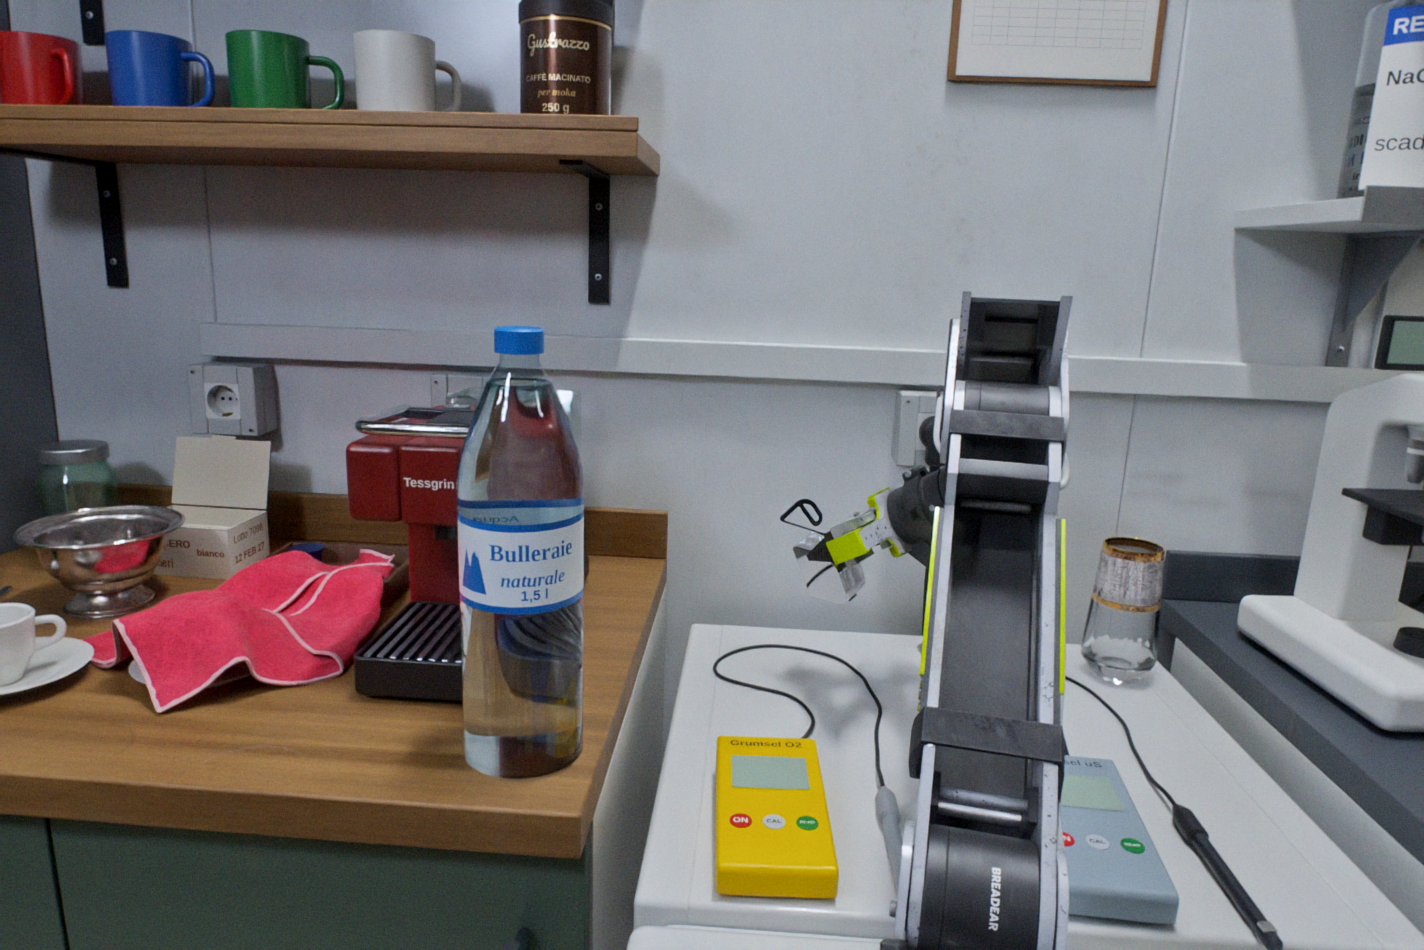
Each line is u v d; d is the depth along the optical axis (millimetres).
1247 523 1124
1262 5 996
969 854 397
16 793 650
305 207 1112
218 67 1081
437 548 876
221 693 774
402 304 1131
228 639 763
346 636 882
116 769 656
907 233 1074
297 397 1166
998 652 494
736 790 726
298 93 967
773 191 1073
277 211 1115
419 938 690
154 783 642
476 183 1093
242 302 1143
